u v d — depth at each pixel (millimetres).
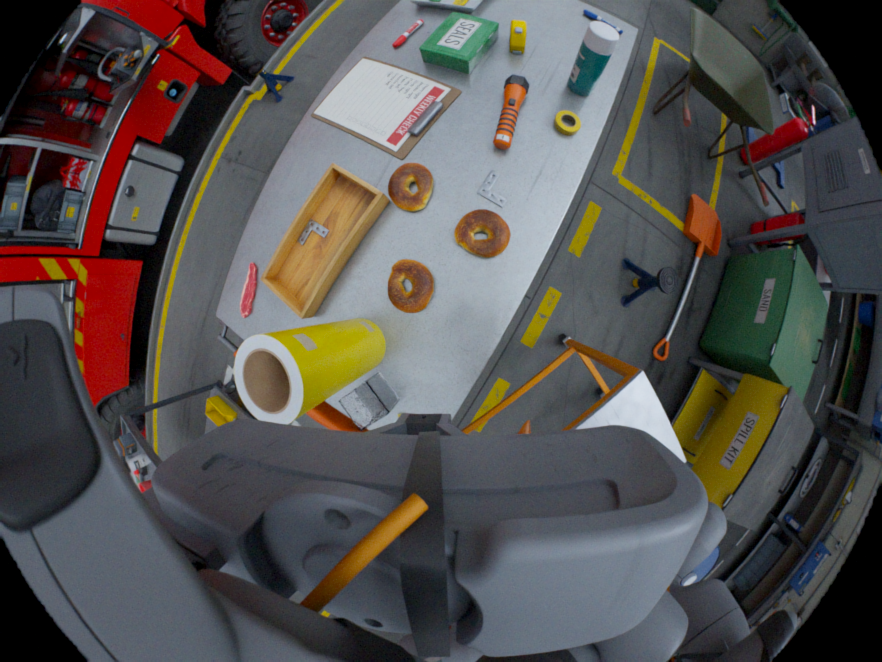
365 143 563
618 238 1195
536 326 1307
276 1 1115
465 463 89
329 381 361
